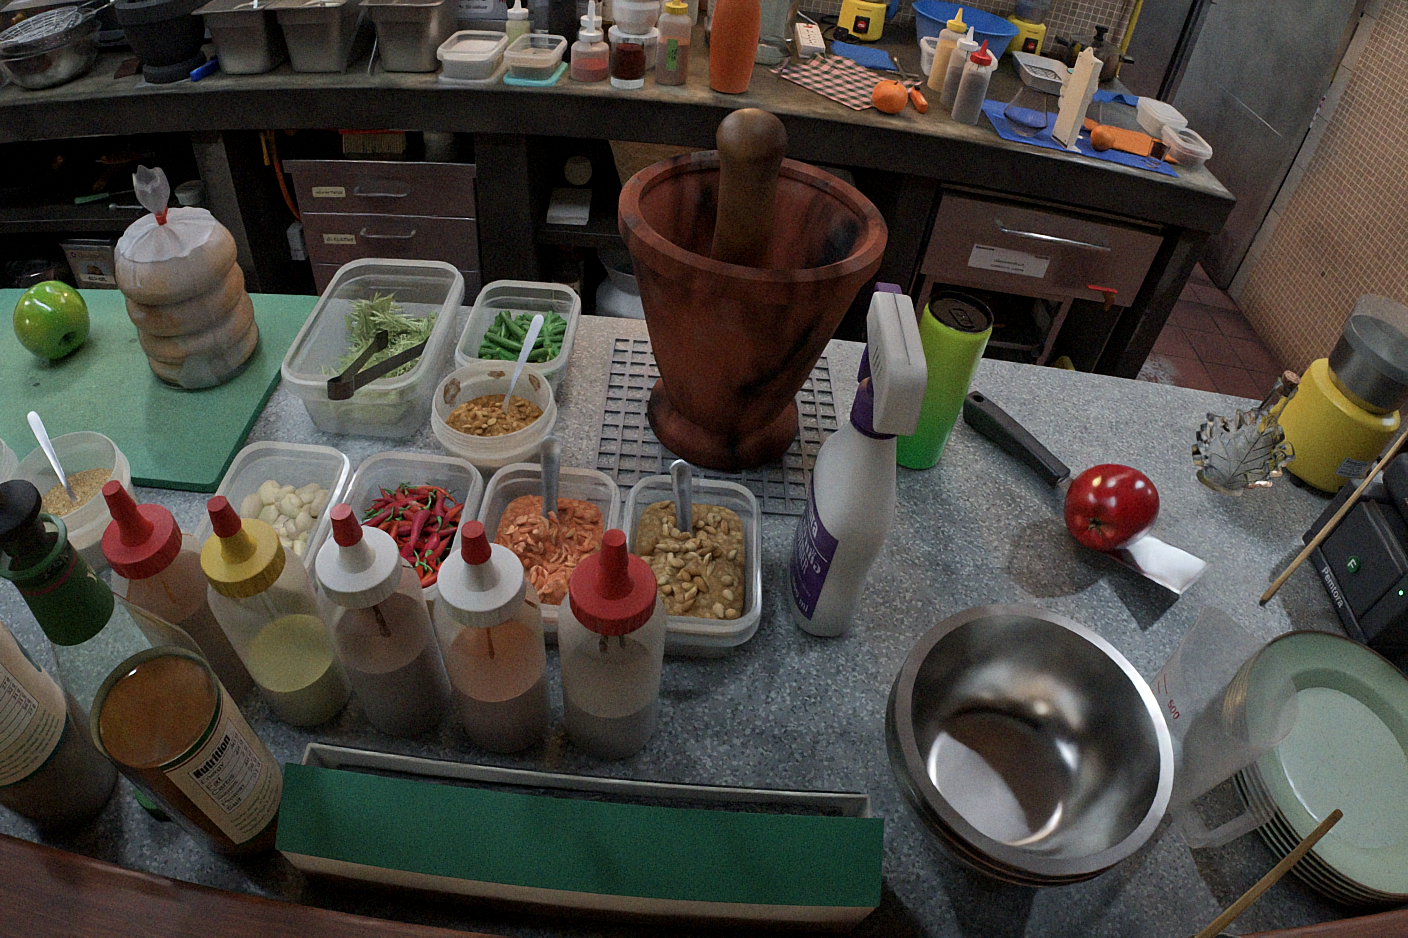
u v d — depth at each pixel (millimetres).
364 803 405
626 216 563
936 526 682
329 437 689
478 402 687
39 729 383
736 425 676
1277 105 2511
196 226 630
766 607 611
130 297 616
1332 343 2332
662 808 416
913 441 701
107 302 784
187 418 674
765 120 434
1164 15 3865
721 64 1574
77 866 373
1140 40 3994
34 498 252
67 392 684
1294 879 479
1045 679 530
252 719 507
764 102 1613
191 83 1564
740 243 515
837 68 1796
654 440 717
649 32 1657
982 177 1656
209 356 674
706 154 642
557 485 601
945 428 690
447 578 417
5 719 357
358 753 439
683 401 670
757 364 601
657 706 548
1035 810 492
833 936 451
